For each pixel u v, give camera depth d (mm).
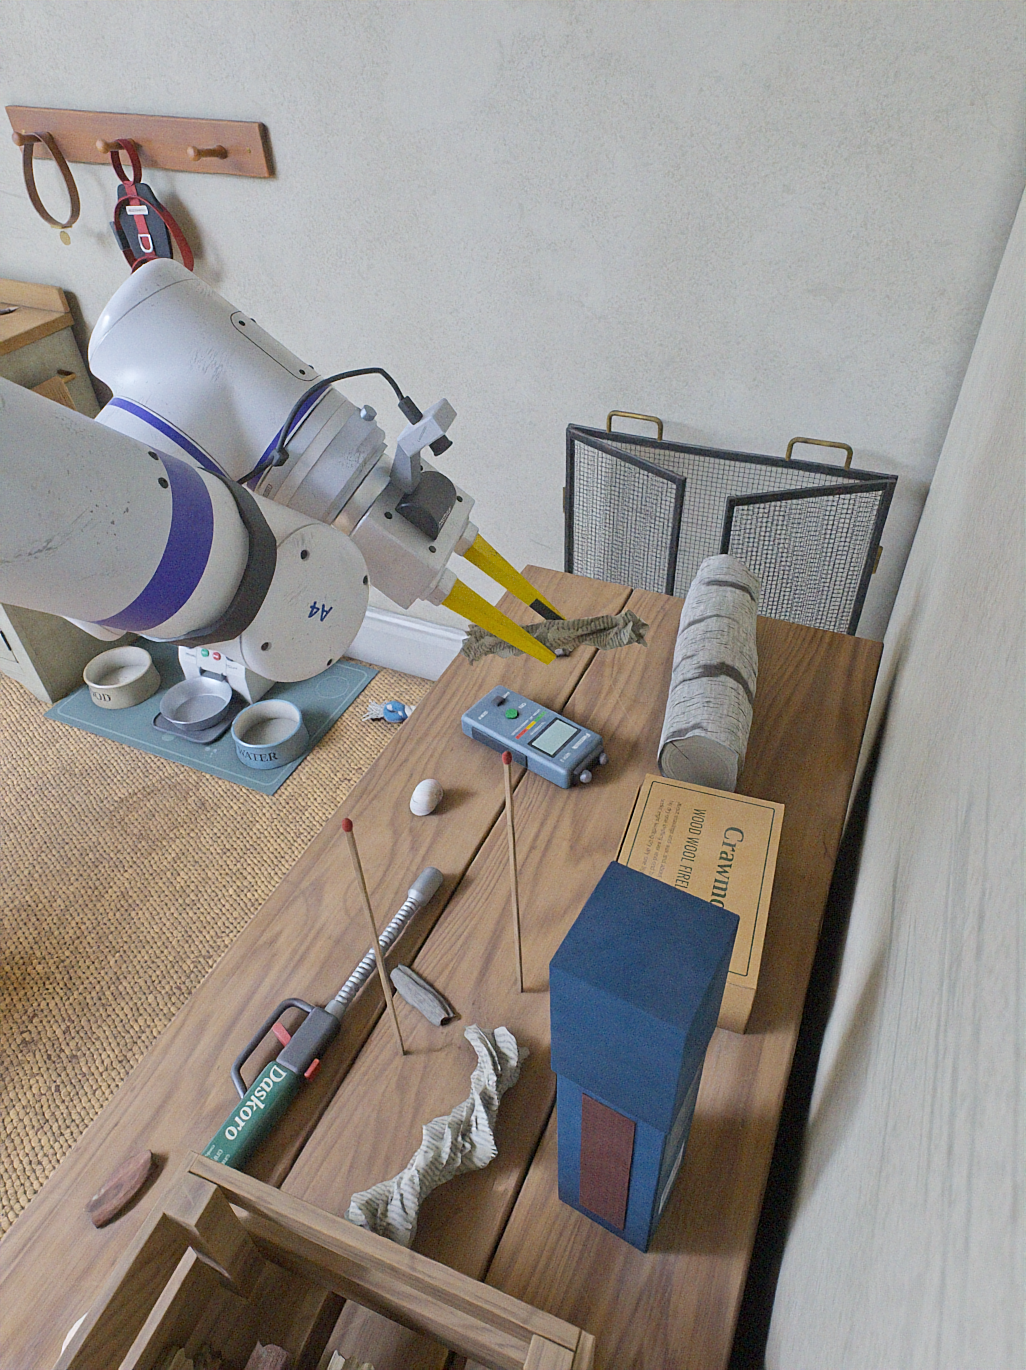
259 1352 498
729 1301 538
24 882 1780
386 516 643
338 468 635
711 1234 564
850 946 645
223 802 1920
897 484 1443
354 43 1382
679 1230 566
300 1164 603
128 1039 1522
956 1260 200
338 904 759
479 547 731
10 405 376
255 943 733
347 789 1934
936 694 527
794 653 988
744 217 1300
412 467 655
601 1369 516
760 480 1536
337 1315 539
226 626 483
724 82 1212
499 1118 621
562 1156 534
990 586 426
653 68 1237
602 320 1480
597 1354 521
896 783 625
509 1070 628
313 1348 528
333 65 1415
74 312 1973
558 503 1741
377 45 1370
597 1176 521
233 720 2094
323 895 766
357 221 1558
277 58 1446
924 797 456
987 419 705
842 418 1415
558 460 1681
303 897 766
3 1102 1452
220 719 2090
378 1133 616
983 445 675
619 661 989
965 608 501
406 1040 665
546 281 1480
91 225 1808
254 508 497
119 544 418
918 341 1304
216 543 466
